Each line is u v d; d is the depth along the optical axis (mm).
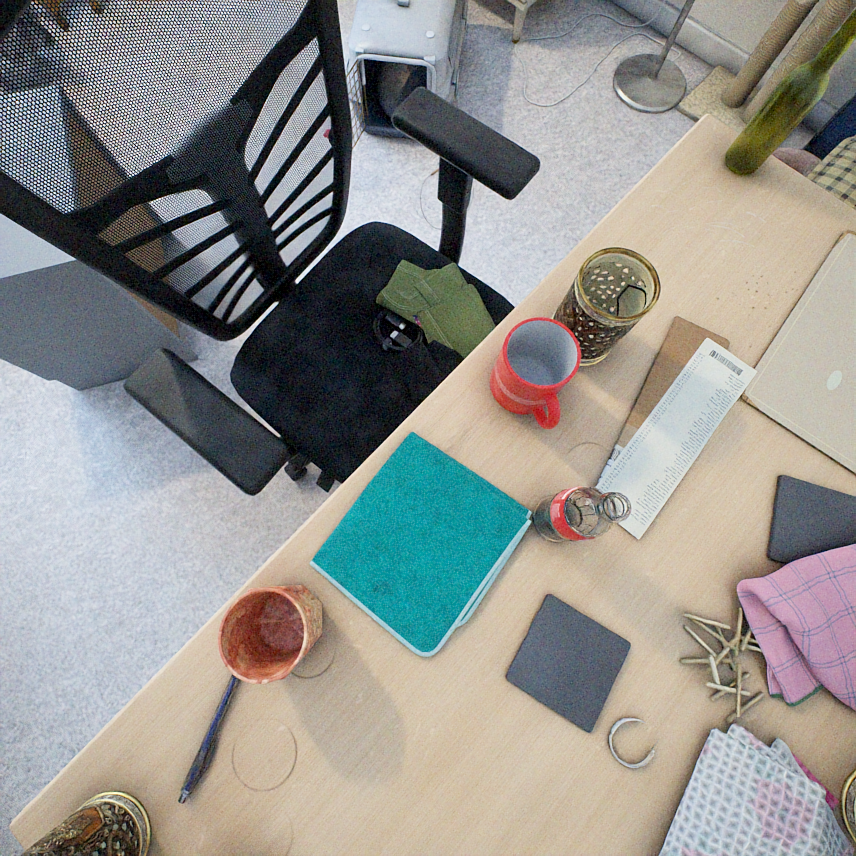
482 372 578
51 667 1179
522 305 600
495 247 1473
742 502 539
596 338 509
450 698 490
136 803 463
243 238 758
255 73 619
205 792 469
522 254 1467
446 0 1334
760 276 610
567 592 515
